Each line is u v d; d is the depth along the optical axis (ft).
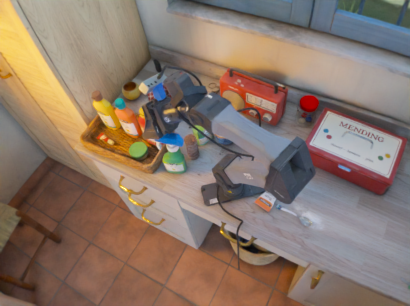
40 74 3.456
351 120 3.350
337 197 3.203
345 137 3.244
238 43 3.684
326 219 3.094
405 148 3.424
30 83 3.866
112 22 3.727
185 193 3.383
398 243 2.896
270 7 3.271
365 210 3.103
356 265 2.837
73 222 6.188
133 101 4.172
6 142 5.712
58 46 3.180
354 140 3.216
